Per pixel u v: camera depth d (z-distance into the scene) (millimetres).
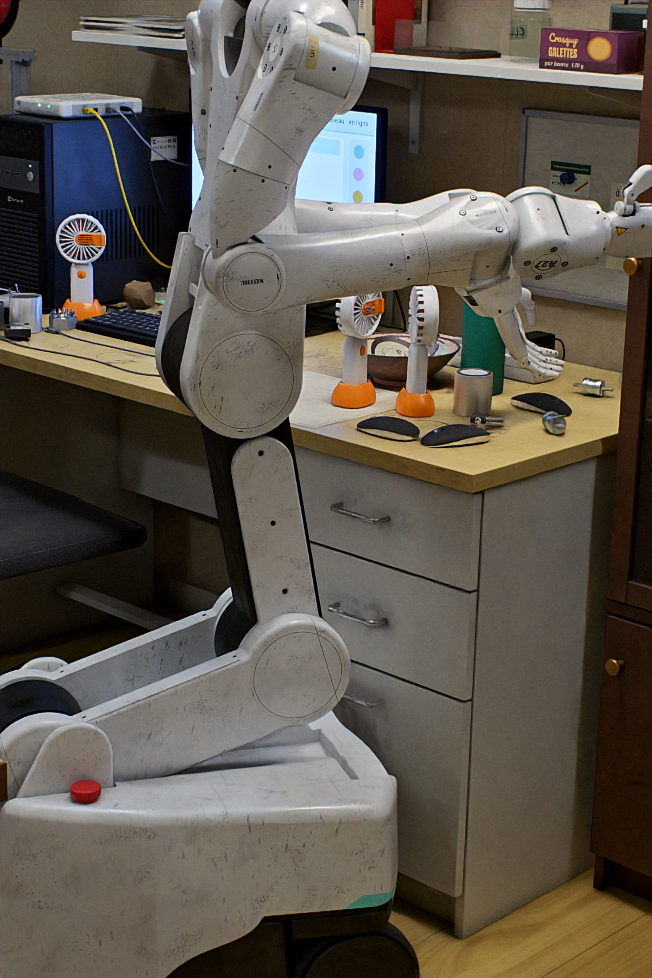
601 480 2894
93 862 2435
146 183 3750
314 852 2463
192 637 2688
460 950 2857
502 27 3332
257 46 2316
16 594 3968
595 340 3322
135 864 2431
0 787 1438
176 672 2695
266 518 2528
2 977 2452
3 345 3368
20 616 3989
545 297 3380
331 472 2861
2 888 2446
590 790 3064
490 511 2702
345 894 2482
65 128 3575
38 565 3197
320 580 2922
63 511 3397
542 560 2824
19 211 3632
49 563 3211
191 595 4207
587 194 3262
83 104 3607
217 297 2216
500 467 2681
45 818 2436
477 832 2853
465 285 2321
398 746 2873
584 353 3344
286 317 2422
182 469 3958
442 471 2673
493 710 2815
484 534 2704
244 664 2540
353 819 2463
